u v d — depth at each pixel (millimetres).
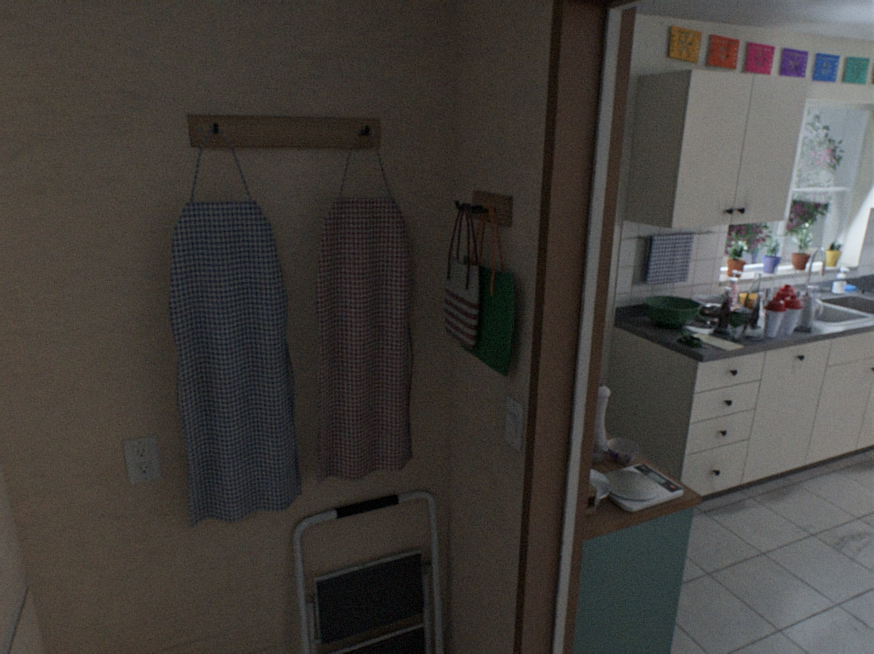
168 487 1438
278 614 1666
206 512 1465
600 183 1154
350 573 1691
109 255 1248
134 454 1375
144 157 1224
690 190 2796
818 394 3210
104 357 1299
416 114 1427
